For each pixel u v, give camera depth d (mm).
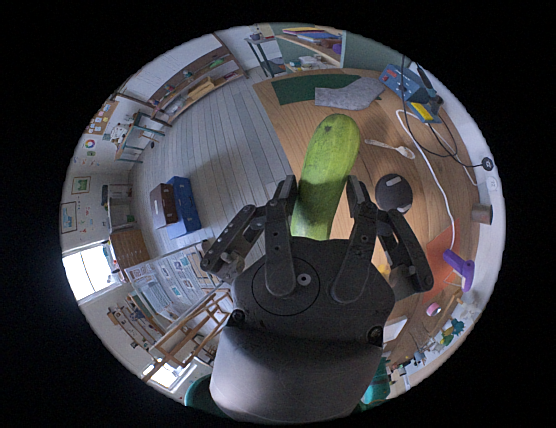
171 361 370
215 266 69
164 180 1431
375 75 110
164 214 966
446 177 140
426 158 148
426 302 193
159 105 709
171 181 1088
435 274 180
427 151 144
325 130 82
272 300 51
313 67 362
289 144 216
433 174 151
